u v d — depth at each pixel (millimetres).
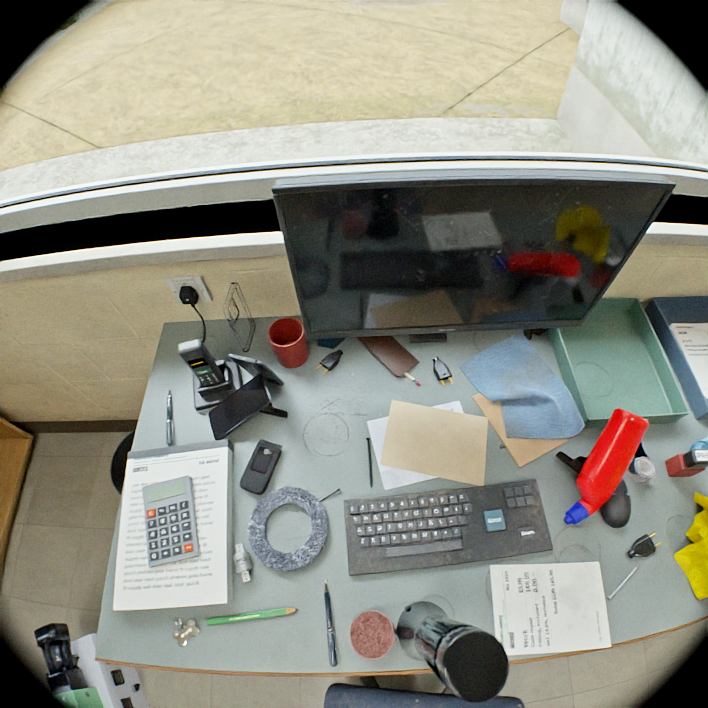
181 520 691
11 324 968
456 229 531
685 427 787
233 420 804
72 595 1295
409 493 749
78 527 1428
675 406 793
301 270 589
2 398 1344
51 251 780
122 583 646
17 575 1322
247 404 798
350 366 903
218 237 767
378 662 605
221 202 827
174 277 852
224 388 849
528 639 608
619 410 649
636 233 535
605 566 659
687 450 760
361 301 655
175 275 854
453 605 645
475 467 769
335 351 926
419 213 507
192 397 876
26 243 803
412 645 537
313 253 561
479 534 691
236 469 787
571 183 463
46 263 761
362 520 710
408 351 908
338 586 670
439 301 662
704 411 767
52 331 1006
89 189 799
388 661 605
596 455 660
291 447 807
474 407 837
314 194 478
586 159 782
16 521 1436
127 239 781
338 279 608
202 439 823
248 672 601
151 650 617
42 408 1423
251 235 765
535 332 918
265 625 639
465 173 466
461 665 311
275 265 841
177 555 663
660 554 660
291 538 715
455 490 728
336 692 798
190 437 826
